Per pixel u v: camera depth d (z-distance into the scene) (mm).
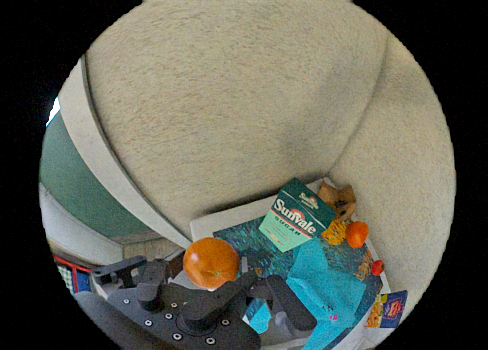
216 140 200
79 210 266
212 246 108
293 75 146
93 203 328
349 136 364
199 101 138
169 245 920
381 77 141
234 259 110
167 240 945
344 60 120
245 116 185
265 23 67
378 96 196
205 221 305
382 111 209
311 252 267
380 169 285
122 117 95
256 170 308
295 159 338
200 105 143
